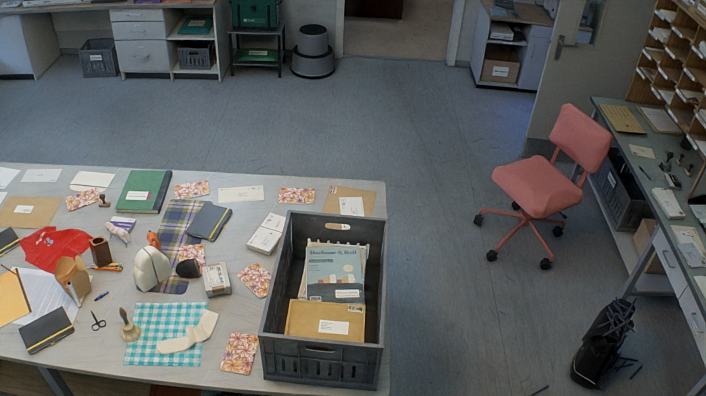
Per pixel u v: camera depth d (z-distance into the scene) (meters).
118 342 1.956
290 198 2.624
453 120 4.681
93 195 2.572
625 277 3.362
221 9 4.781
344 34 5.924
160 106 4.664
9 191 2.570
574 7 3.460
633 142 3.178
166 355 1.931
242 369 1.907
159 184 2.628
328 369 1.896
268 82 5.037
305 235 2.224
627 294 3.050
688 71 2.764
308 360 1.793
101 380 2.423
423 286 3.263
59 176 2.679
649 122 3.359
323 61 5.048
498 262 3.435
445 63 5.507
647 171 2.953
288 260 2.212
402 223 3.674
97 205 2.527
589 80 3.807
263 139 4.337
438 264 3.404
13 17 4.515
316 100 4.823
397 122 4.610
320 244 2.183
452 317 3.093
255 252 2.354
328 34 5.303
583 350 2.657
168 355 1.932
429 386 2.745
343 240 2.224
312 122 4.551
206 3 4.460
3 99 4.728
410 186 3.974
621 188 3.401
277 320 2.027
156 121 4.482
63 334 1.939
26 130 4.335
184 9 5.108
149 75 5.023
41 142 4.207
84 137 4.277
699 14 2.626
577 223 3.747
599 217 3.806
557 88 3.879
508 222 3.726
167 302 2.120
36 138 4.248
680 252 2.451
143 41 4.713
